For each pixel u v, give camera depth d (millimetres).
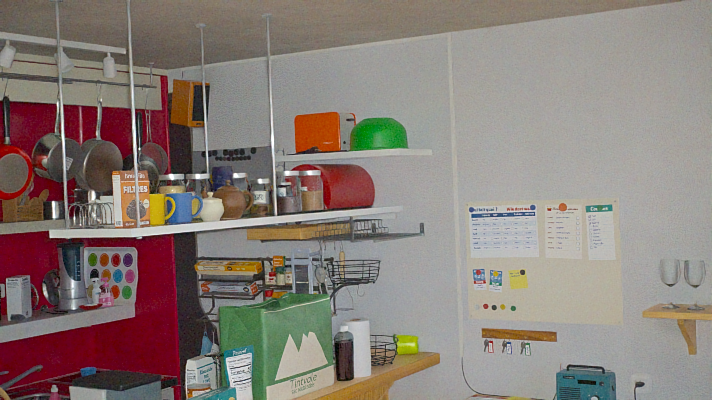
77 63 4313
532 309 3803
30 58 4095
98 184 4263
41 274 4882
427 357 3949
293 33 3823
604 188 3637
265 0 3122
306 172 3689
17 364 4745
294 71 4387
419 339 4093
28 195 4825
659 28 3504
